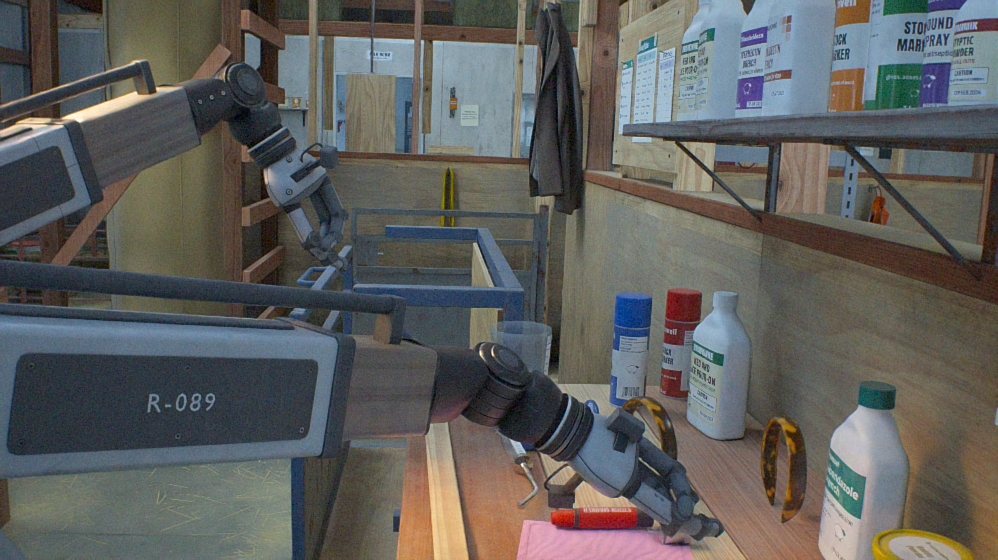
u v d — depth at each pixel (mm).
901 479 870
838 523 921
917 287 993
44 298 3999
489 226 5113
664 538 980
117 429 477
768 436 1127
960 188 5284
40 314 468
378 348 630
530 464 1183
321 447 589
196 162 4200
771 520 1063
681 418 1456
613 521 1009
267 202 4426
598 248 2937
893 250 1034
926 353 970
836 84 914
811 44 986
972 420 880
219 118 1001
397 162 5009
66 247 3944
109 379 470
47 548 2688
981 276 860
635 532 1013
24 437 440
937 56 740
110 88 4148
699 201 1809
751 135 916
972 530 872
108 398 471
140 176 4112
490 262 2284
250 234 5019
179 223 4184
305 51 9460
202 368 512
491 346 763
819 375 1243
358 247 4720
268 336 549
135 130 892
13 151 767
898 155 5232
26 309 468
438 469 1162
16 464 440
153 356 488
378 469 2863
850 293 1156
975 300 882
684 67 1474
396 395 644
